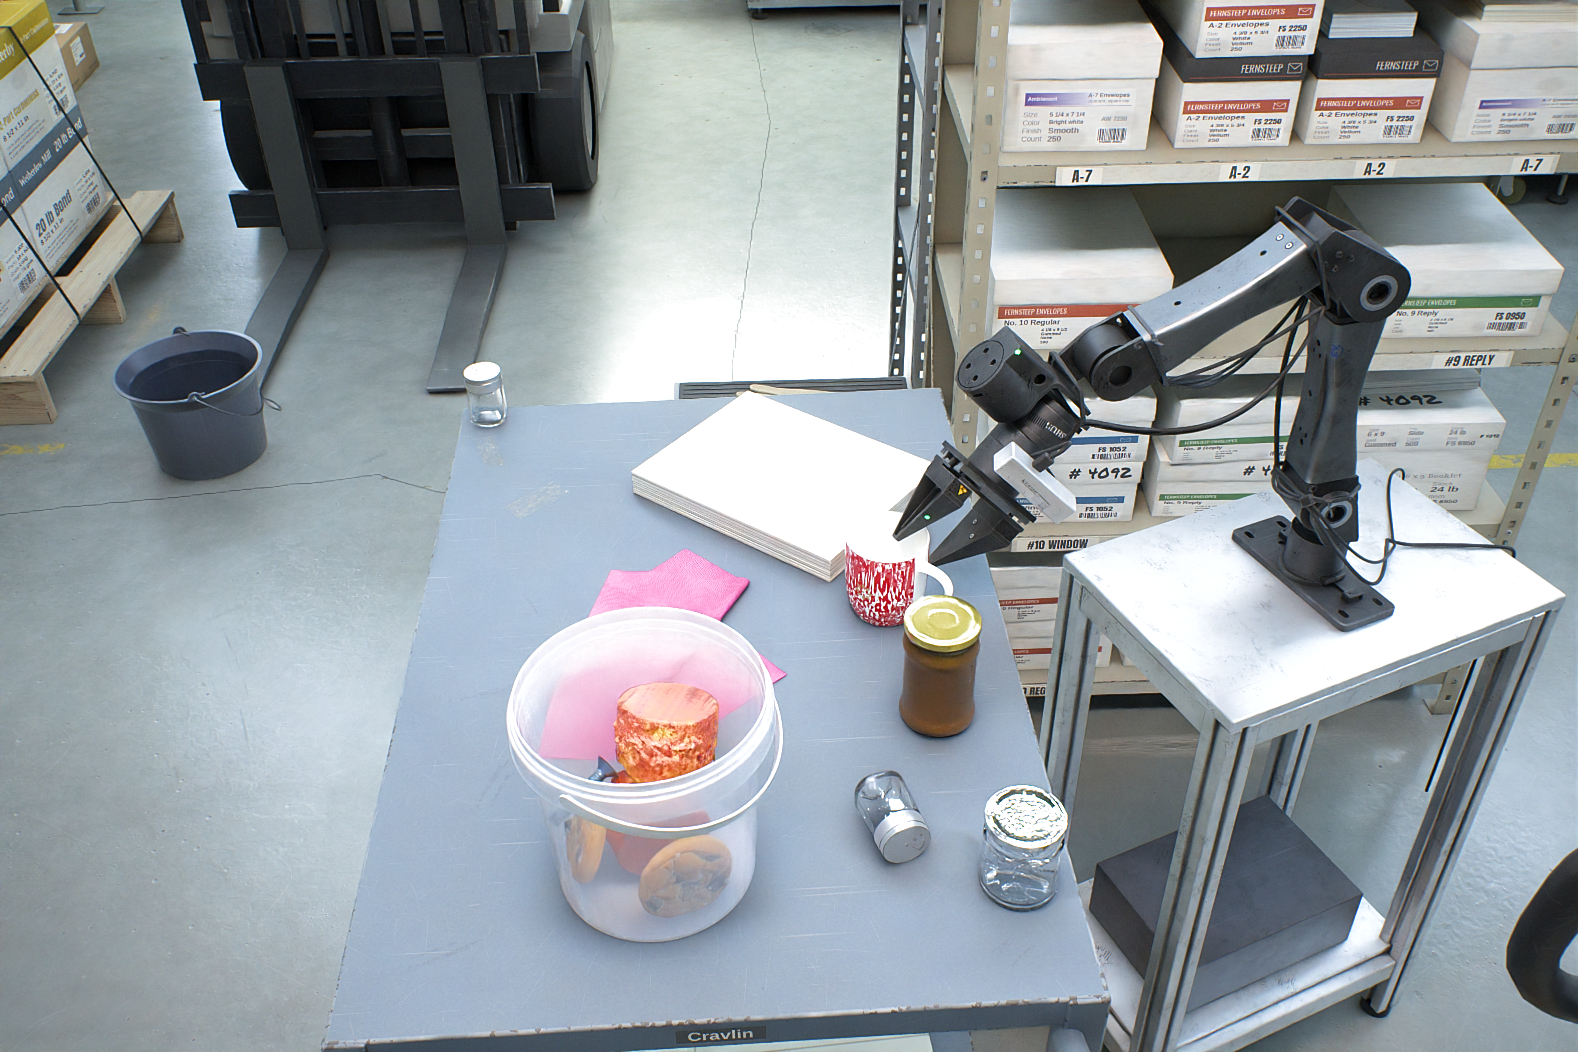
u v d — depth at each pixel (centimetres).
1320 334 141.5
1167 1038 178.3
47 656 270.5
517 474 168.9
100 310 371.2
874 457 165.3
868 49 533.8
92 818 238.1
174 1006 209.0
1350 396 143.4
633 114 485.5
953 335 216.3
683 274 391.1
